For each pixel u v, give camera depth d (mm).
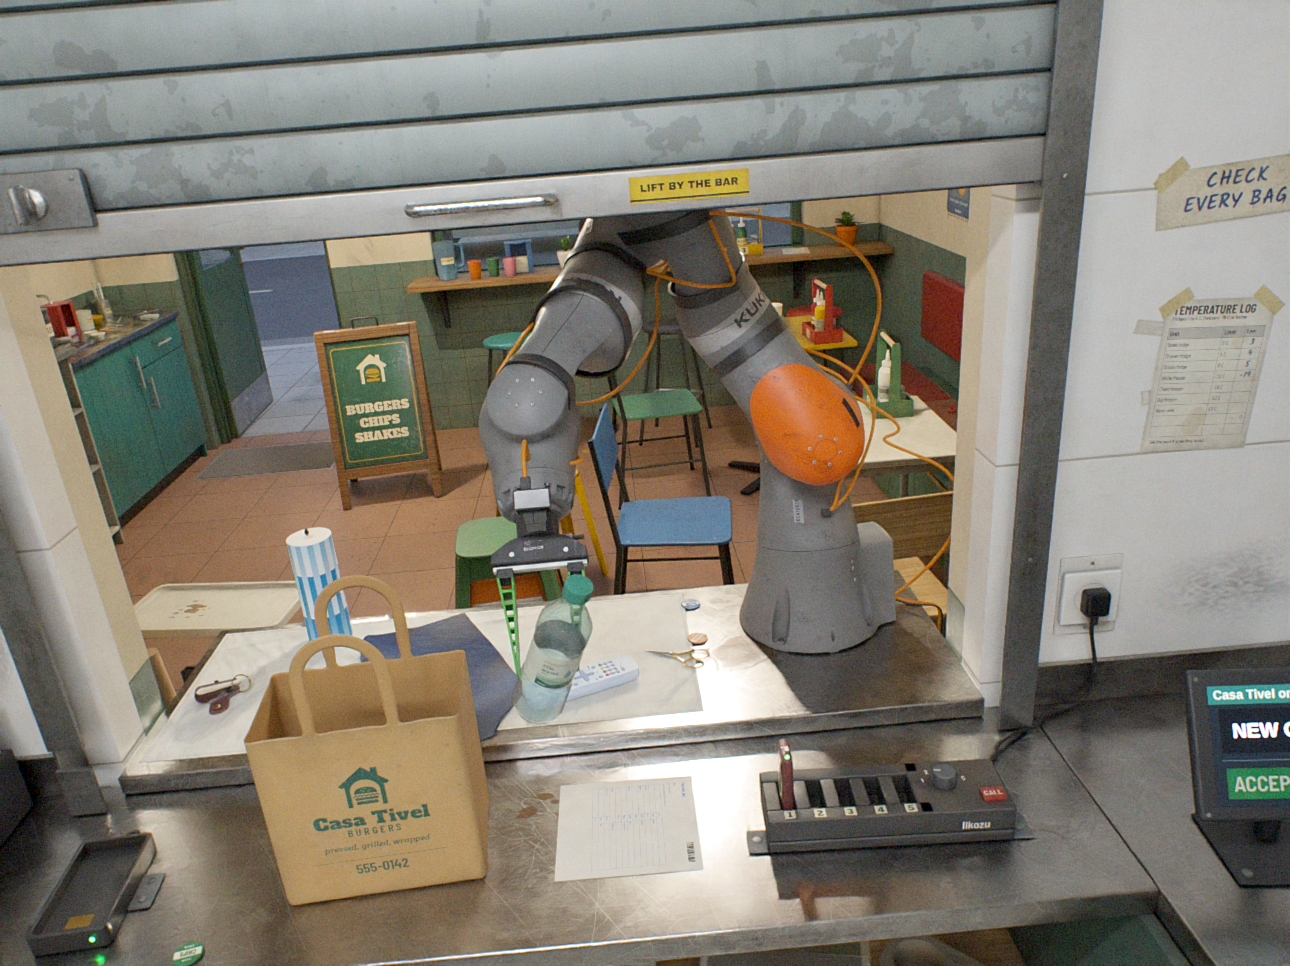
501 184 1096
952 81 1094
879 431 3167
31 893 1244
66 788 1360
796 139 1101
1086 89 1076
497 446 1186
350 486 5176
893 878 1160
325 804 1136
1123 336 1256
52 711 1312
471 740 1210
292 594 2360
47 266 5054
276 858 1158
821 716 1422
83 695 1380
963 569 1478
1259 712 1087
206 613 2300
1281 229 1213
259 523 4783
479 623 1745
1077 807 1248
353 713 1262
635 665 1535
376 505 4891
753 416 1454
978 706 1430
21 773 1385
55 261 1106
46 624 1335
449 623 1750
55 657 1355
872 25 1063
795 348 1436
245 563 4350
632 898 1161
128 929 1175
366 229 1107
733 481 4835
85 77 1051
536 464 1167
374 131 1079
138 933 1167
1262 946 1034
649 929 1116
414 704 1269
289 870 1164
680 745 1429
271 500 5068
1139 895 1117
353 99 1061
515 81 1062
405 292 5667
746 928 1109
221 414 5996
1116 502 1347
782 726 1425
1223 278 1233
